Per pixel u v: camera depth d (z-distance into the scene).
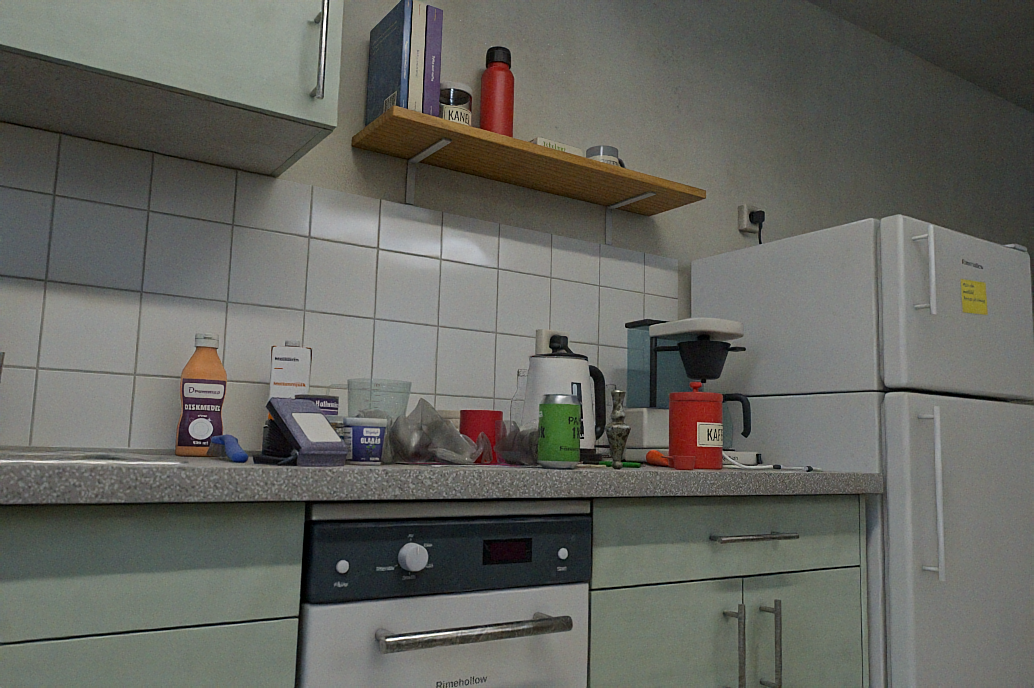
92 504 0.913
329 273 1.681
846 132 2.727
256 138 1.428
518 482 1.176
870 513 1.698
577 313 2.027
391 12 1.675
